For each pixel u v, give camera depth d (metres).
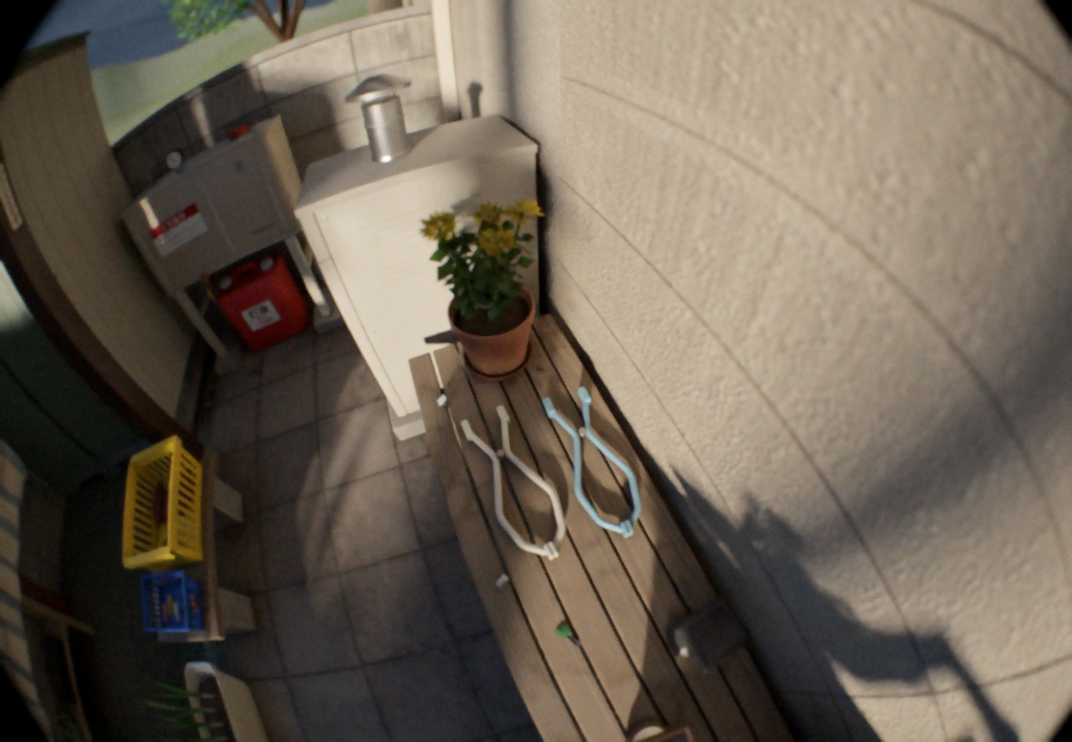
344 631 0.882
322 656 0.822
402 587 0.985
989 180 0.110
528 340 0.964
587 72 0.511
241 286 1.292
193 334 1.395
